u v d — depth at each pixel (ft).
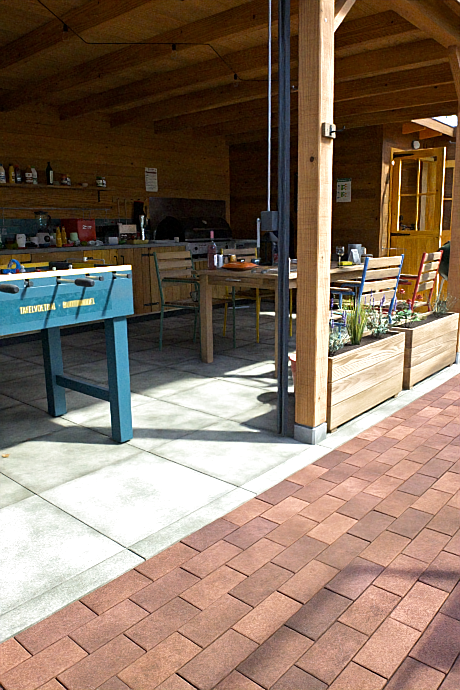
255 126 21.966
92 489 7.447
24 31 11.909
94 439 9.260
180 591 5.292
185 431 9.583
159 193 23.365
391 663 4.321
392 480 7.588
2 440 9.234
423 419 9.992
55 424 9.997
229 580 5.460
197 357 15.144
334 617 4.886
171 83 15.458
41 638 4.648
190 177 24.607
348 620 4.844
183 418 10.248
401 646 4.505
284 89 7.933
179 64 14.794
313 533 6.297
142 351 15.995
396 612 4.932
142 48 12.837
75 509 6.903
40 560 5.806
